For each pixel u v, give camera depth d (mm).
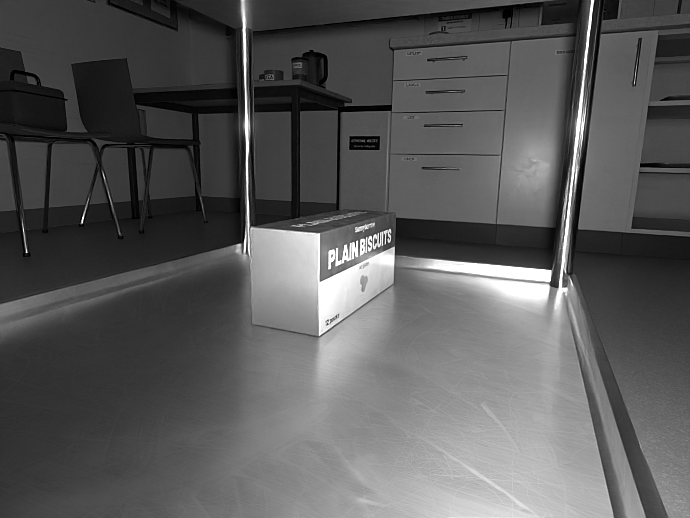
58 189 2352
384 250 521
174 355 344
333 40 2743
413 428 255
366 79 2708
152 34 2821
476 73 1921
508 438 247
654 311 1135
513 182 1938
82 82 2197
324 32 2756
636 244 1862
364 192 2421
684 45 1880
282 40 2867
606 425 253
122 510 191
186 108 3038
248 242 724
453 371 327
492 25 2402
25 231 1611
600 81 1759
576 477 217
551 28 1764
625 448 211
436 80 1986
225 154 3171
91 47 2451
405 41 1979
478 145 1966
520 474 218
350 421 260
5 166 2107
